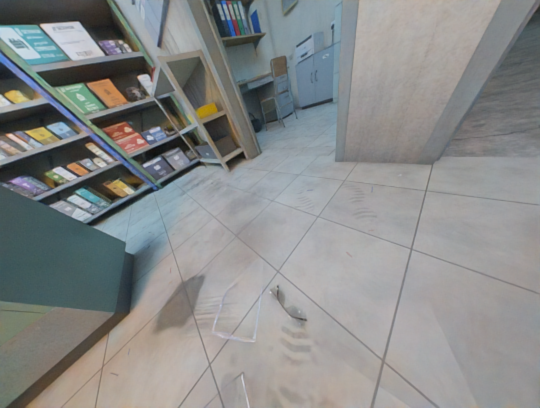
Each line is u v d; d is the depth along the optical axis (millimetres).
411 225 408
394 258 361
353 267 377
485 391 201
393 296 308
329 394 242
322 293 357
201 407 281
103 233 723
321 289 364
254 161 1365
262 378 282
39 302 338
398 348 254
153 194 1745
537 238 300
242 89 2110
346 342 280
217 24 1908
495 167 456
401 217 437
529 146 472
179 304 470
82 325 404
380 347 261
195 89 1281
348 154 754
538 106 601
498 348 222
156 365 361
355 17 437
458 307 266
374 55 465
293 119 2370
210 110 1116
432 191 468
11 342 322
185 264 607
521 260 284
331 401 236
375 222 454
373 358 255
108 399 342
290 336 316
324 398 241
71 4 1089
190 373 326
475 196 409
